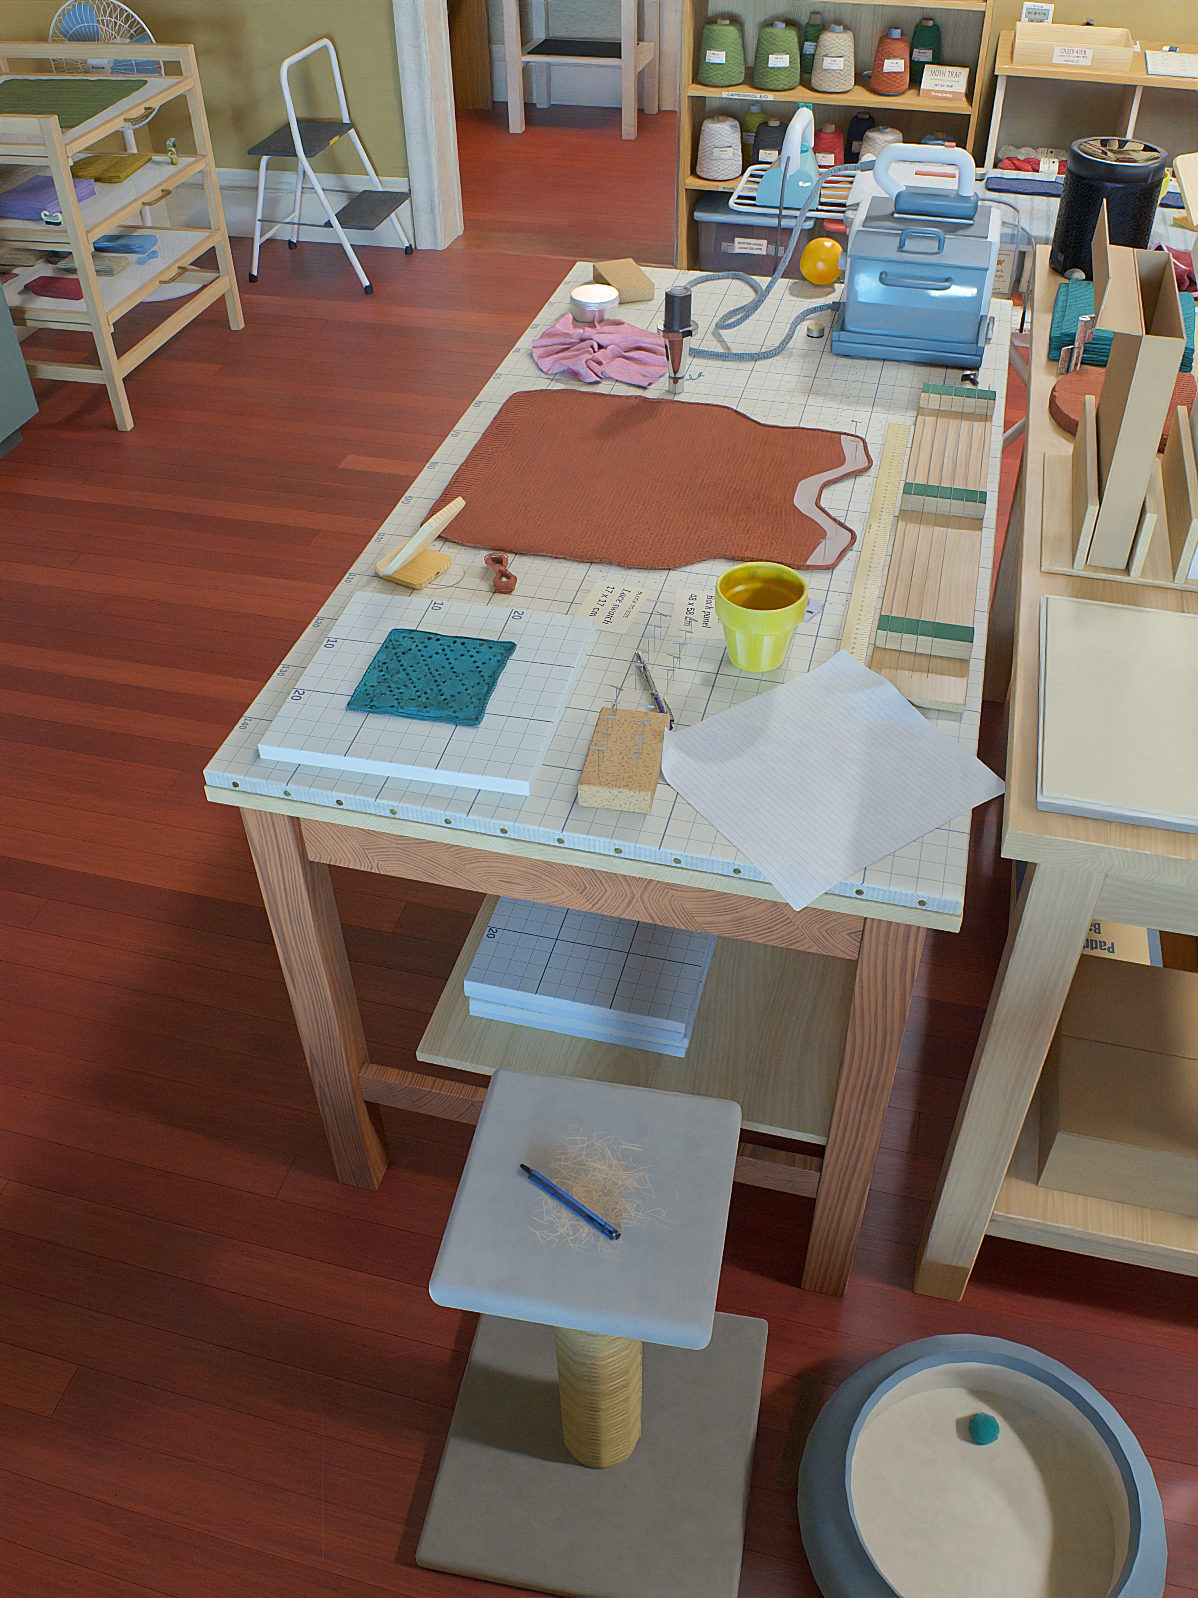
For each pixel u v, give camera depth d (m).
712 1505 1.600
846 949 1.402
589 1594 1.530
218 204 4.007
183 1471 1.665
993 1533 1.560
